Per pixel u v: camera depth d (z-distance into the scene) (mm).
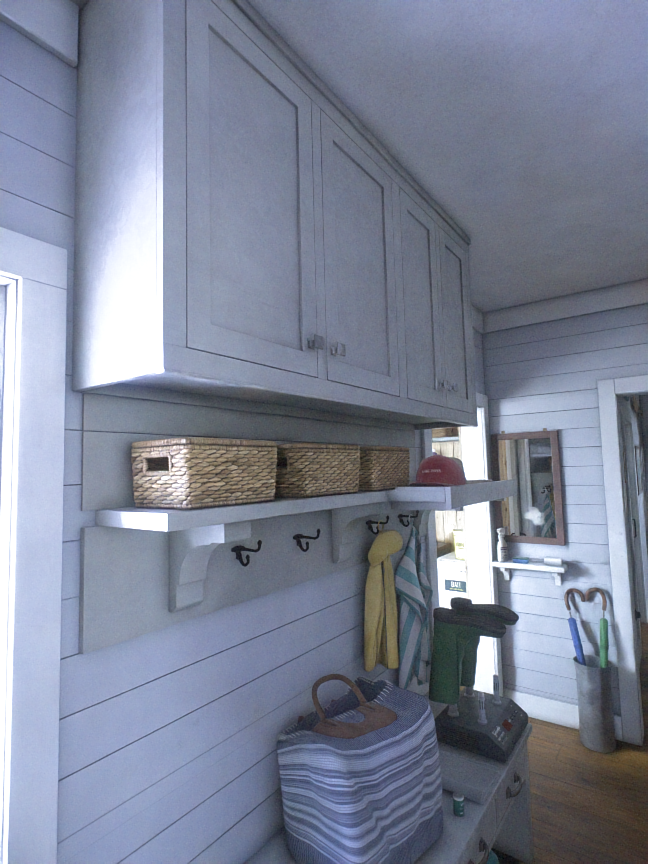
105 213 1024
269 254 1155
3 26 1009
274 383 1124
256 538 1477
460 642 1952
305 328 1235
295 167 1263
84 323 1052
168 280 902
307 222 1274
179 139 947
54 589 996
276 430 1602
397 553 2238
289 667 1587
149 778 1159
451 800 1612
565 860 2011
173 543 1212
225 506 1096
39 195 1045
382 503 1704
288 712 1568
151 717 1175
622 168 1807
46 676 973
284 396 1425
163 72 926
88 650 1043
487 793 1634
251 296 1094
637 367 2925
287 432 1647
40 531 982
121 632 1106
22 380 974
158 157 920
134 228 956
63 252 1059
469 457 3390
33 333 998
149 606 1168
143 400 1206
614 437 2959
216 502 1068
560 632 3097
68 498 1050
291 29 1203
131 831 1114
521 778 1883
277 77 1213
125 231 975
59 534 1012
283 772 1393
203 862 1266
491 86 1400
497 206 2050
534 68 1340
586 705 2806
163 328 886
